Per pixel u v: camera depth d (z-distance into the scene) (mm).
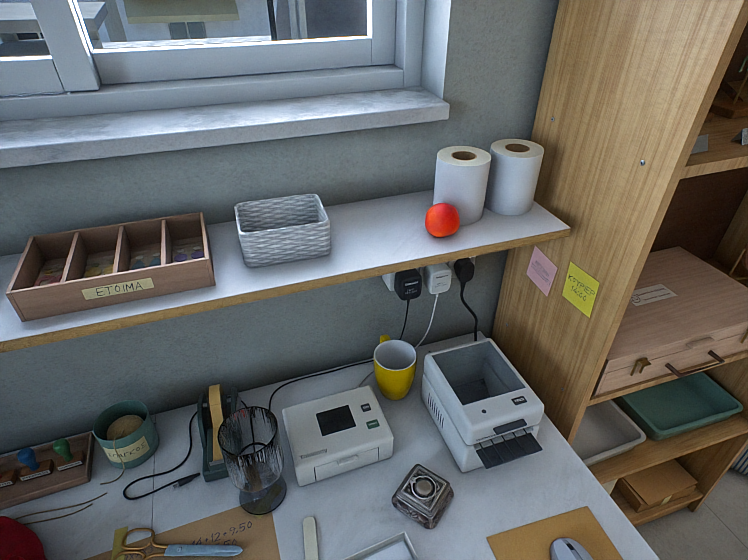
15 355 822
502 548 769
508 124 892
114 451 849
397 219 820
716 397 1369
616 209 746
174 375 959
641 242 713
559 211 871
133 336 877
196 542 778
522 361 1094
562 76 800
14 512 821
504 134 901
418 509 798
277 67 826
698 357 998
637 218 712
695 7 577
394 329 1099
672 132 633
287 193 820
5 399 863
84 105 731
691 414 1351
